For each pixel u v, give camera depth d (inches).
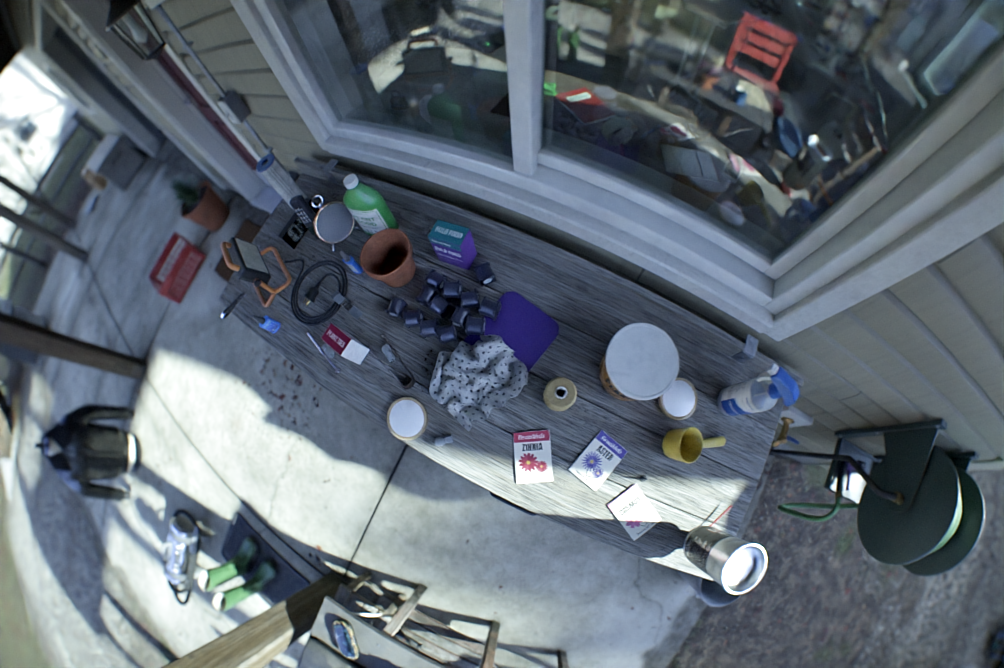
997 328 8.71
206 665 18.08
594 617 53.26
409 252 30.51
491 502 60.08
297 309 34.05
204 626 48.71
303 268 35.25
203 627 48.56
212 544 55.86
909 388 19.63
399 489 60.81
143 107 42.19
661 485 28.80
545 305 33.34
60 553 46.73
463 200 35.08
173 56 21.34
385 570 56.41
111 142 77.92
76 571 46.05
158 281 70.16
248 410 64.88
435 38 40.35
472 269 34.47
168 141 99.89
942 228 8.69
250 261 29.85
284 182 31.69
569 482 29.22
